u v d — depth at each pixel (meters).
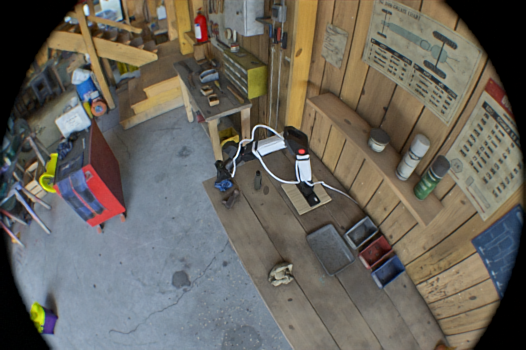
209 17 2.021
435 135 0.686
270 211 1.312
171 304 1.761
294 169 1.478
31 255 1.811
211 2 1.793
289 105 1.362
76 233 2.064
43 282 1.659
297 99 1.352
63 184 1.400
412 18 0.511
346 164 1.299
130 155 2.705
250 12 1.229
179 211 2.274
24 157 2.820
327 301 1.033
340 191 1.380
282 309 1.016
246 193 1.375
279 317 0.994
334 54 0.972
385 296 1.026
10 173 1.534
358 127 0.980
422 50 0.558
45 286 1.639
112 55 2.703
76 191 1.475
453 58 0.461
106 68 3.433
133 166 2.601
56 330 1.385
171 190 2.412
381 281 1.071
